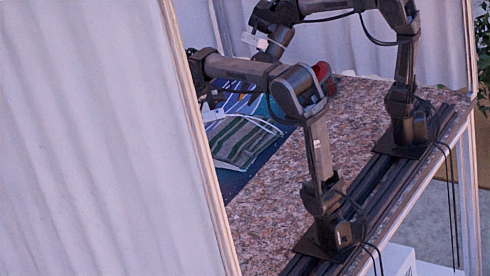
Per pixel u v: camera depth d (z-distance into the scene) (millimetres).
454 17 2560
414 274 2908
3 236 2084
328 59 2902
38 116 1726
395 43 2221
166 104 1534
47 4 1545
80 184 1792
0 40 1672
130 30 1479
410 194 2352
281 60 3000
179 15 2887
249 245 2292
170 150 1597
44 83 1671
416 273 2921
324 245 2158
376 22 2712
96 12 1480
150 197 1685
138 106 1563
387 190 2310
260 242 2293
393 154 2406
